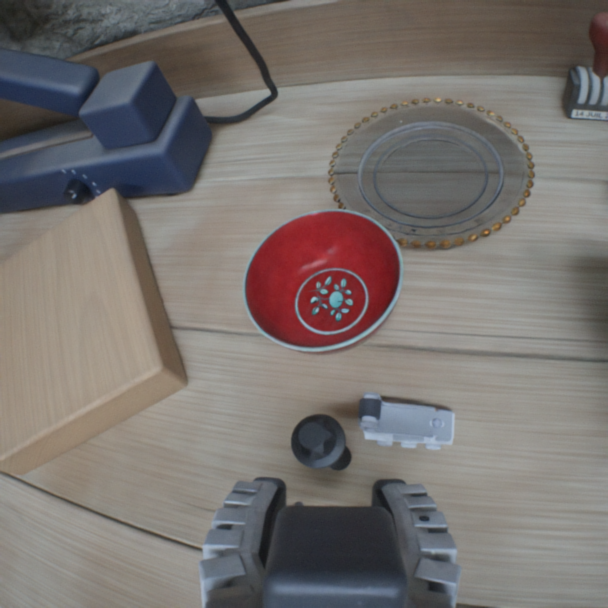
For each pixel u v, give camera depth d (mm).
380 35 362
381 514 79
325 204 348
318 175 369
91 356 292
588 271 263
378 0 331
